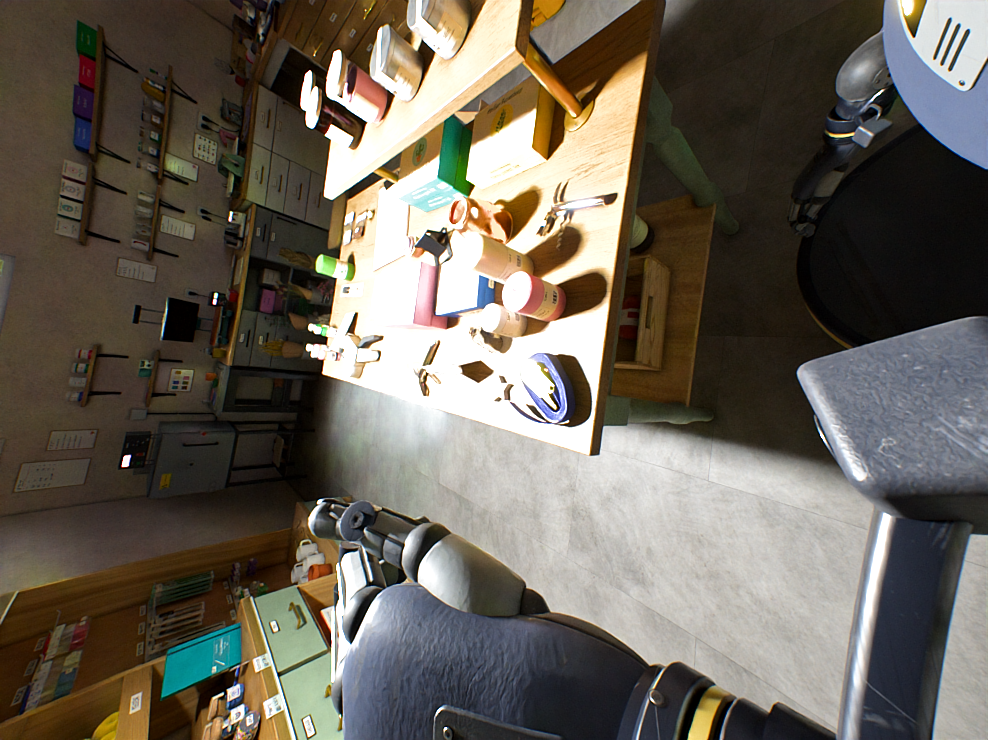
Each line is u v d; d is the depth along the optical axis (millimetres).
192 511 3284
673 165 860
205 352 3477
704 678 104
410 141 672
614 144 617
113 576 2118
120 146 3261
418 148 917
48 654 1846
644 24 609
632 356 1104
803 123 1112
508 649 110
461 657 111
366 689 119
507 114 755
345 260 1486
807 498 996
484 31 510
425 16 509
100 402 3268
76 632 1871
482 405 775
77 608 2054
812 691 968
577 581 1436
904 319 739
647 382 1071
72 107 3109
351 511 163
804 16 1158
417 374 963
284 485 4052
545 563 1550
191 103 3530
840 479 960
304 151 3529
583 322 616
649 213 1134
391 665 117
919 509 59
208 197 3625
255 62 3137
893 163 783
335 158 935
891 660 65
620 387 1129
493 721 103
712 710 92
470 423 2013
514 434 1765
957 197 723
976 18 280
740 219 1184
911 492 56
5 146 2934
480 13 522
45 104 3035
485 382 777
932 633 63
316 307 3848
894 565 64
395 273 930
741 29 1273
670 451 1243
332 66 688
